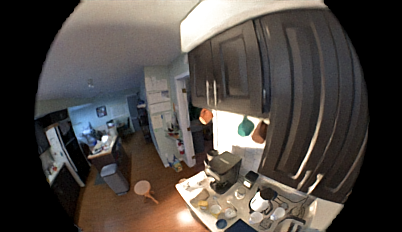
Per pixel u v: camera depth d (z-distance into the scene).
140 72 1.924
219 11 0.287
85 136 2.630
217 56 0.440
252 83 0.342
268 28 0.203
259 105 0.342
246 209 0.501
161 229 0.731
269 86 0.304
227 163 0.683
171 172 2.051
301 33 0.122
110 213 0.661
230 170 0.631
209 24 0.364
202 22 0.392
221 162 0.703
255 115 0.386
